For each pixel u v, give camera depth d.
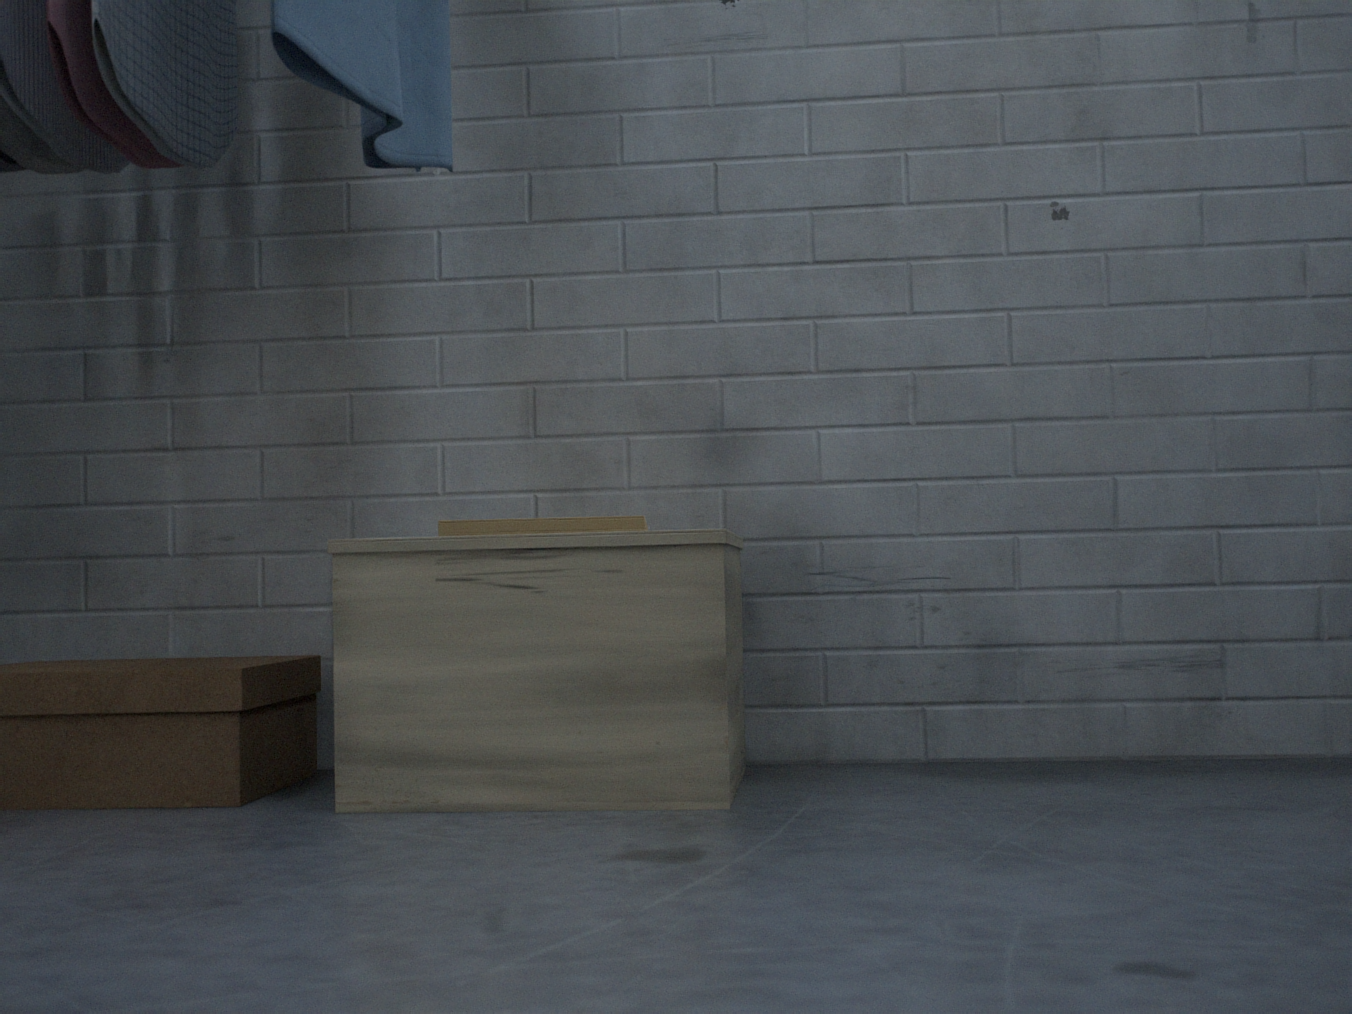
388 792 1.618
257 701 1.739
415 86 1.738
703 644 1.592
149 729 1.699
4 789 1.706
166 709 1.694
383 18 1.538
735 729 1.716
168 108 1.644
